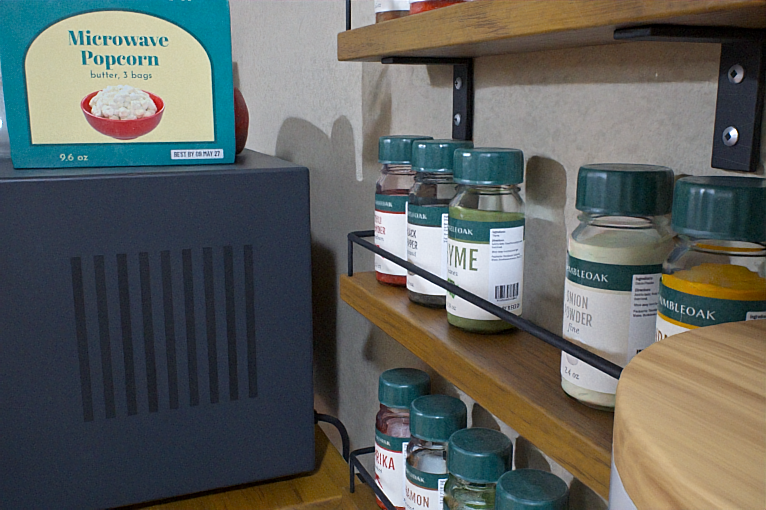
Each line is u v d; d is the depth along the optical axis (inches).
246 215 23.51
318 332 34.50
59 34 22.64
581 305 12.37
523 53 17.18
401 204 20.06
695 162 12.63
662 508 3.84
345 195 29.53
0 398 21.84
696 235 10.05
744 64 11.27
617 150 14.43
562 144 16.05
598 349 12.26
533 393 13.33
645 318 12.03
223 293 23.70
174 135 24.08
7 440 22.13
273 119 39.39
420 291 18.57
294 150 36.01
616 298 11.98
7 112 22.70
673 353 5.36
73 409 22.66
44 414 22.38
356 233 21.98
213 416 24.34
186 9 23.48
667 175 11.85
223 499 25.22
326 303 32.99
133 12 23.07
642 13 9.75
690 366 5.08
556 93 16.12
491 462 17.16
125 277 22.49
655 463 3.90
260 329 24.38
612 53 14.36
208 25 23.75
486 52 16.78
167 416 23.78
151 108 23.74
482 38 13.58
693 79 12.53
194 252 23.13
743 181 10.35
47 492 22.84
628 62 13.96
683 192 10.24
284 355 24.86
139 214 22.31
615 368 11.01
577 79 15.41
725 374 4.92
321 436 29.89
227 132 24.54
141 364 23.17
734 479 3.60
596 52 14.79
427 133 22.20
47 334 21.99
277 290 24.35
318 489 25.87
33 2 22.30
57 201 21.42
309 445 25.81
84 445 22.98
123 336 22.79
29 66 22.59
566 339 12.85
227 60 24.11
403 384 21.26
